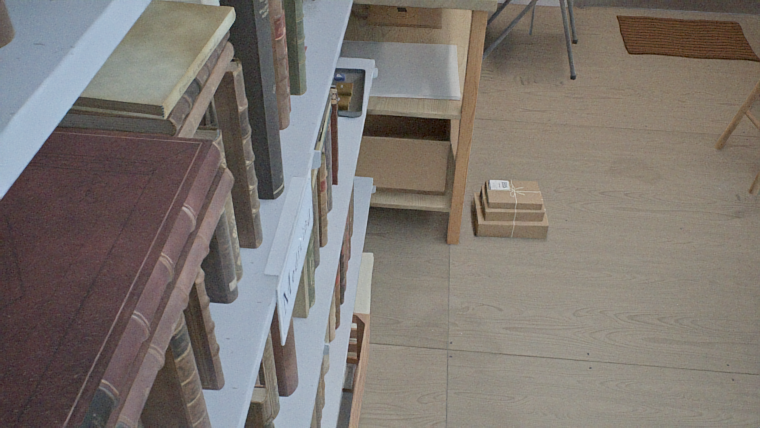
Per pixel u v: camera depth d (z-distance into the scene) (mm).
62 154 461
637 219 2523
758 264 2365
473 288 2258
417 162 2240
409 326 2135
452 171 2449
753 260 2379
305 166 862
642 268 2340
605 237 2449
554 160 2775
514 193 2405
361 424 1882
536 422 1897
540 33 3571
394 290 2244
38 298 368
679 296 2250
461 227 2473
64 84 268
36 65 264
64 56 269
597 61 3369
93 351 344
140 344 365
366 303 2141
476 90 2006
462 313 2179
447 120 2501
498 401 1944
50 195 430
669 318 2180
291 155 878
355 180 2135
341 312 1746
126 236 405
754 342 2117
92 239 402
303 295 1174
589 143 2866
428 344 2086
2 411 318
